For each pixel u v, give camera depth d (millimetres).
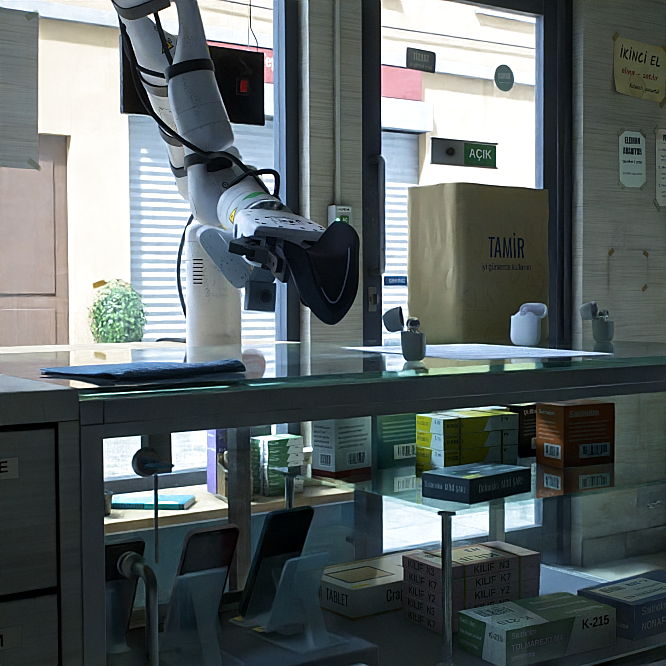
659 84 4310
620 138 4195
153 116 1483
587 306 1617
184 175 1795
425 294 1646
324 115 3435
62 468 874
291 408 993
